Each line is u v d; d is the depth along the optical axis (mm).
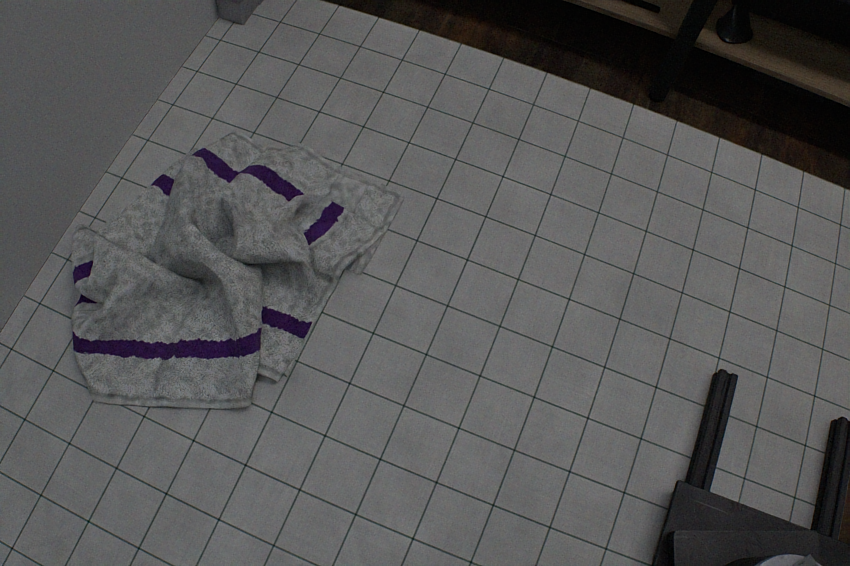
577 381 674
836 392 674
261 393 660
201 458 633
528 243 733
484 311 701
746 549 571
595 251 732
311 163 751
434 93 810
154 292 665
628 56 1828
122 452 631
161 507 612
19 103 583
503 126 794
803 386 676
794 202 767
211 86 808
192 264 650
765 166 786
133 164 761
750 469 641
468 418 656
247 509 615
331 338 685
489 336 690
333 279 696
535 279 717
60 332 678
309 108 797
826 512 604
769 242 744
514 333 692
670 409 664
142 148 770
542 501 626
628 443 650
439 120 794
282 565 596
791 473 639
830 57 1566
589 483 633
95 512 607
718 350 690
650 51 1840
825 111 1783
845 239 749
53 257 711
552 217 747
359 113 795
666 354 687
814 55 1565
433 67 827
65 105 645
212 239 712
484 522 617
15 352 667
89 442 634
